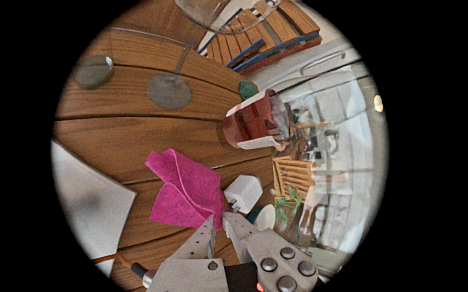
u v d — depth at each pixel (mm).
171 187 116
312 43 192
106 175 76
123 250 69
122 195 79
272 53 296
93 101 69
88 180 58
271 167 300
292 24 209
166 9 429
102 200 64
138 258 76
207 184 124
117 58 82
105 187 69
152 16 450
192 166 128
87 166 59
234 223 70
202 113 169
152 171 113
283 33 211
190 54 164
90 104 67
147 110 115
